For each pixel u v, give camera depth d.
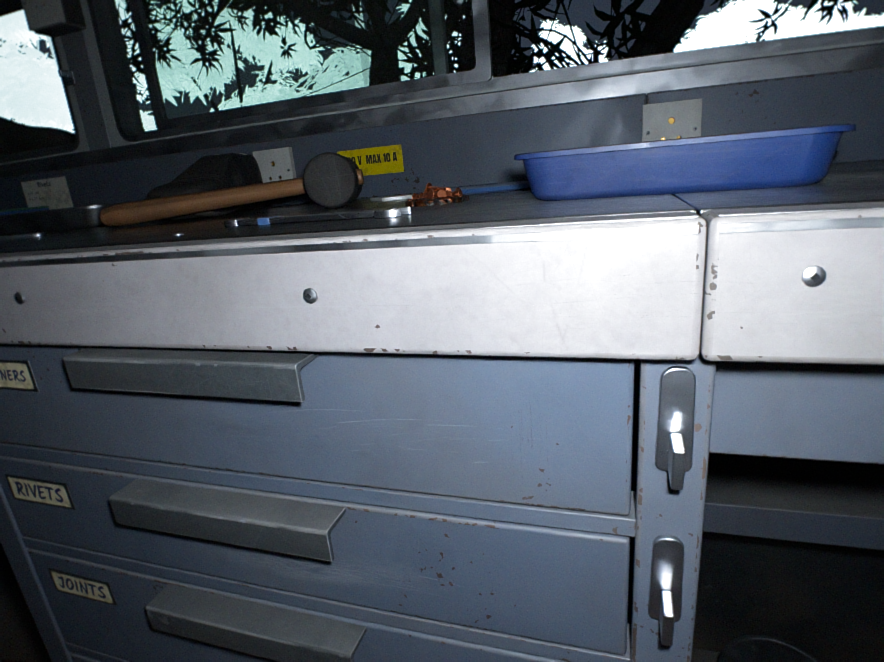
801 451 0.279
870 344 0.208
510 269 0.244
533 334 0.250
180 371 0.323
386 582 0.362
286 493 0.366
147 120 20.766
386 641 0.381
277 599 0.405
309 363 0.323
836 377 0.263
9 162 1.087
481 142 0.740
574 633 0.326
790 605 0.847
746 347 0.223
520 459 0.299
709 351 0.228
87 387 0.355
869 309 0.204
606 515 0.296
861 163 0.574
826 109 0.608
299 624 0.389
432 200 0.461
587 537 0.302
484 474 0.310
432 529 0.335
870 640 0.824
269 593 0.406
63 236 0.544
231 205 0.594
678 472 0.248
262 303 0.293
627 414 0.271
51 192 1.016
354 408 0.323
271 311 0.293
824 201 0.228
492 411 0.295
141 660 0.496
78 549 0.472
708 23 30.950
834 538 0.562
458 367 0.293
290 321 0.291
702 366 0.251
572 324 0.243
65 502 0.450
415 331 0.269
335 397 0.325
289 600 0.401
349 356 0.313
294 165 0.839
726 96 0.634
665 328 0.231
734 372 0.277
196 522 0.364
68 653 0.541
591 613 0.317
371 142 0.789
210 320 0.308
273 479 0.366
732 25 29.936
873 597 0.801
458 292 0.255
